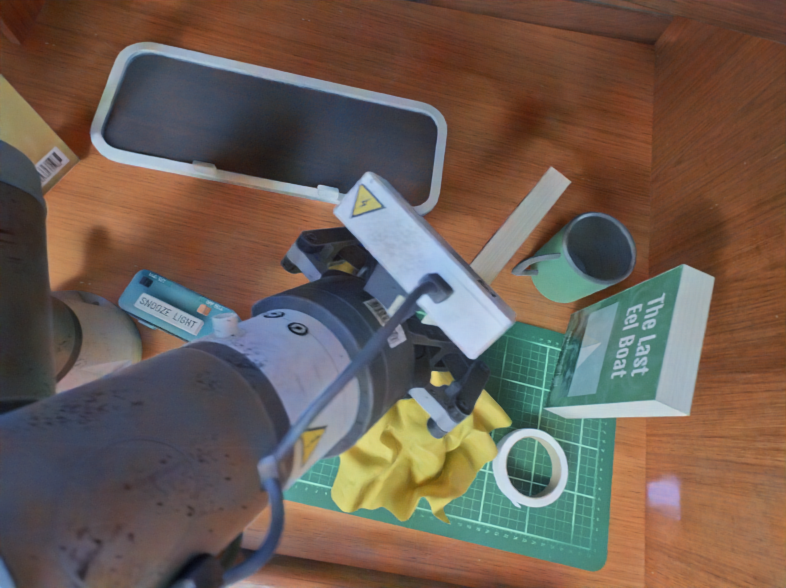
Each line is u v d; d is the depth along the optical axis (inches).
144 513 4.21
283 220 21.50
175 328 17.16
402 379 8.39
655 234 23.83
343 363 7.17
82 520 3.84
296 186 21.73
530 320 21.94
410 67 24.98
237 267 20.57
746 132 19.45
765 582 14.68
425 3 26.52
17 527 3.54
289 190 21.62
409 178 23.10
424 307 7.85
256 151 22.09
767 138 18.33
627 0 14.57
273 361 6.20
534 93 25.74
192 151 21.61
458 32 26.13
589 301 22.68
